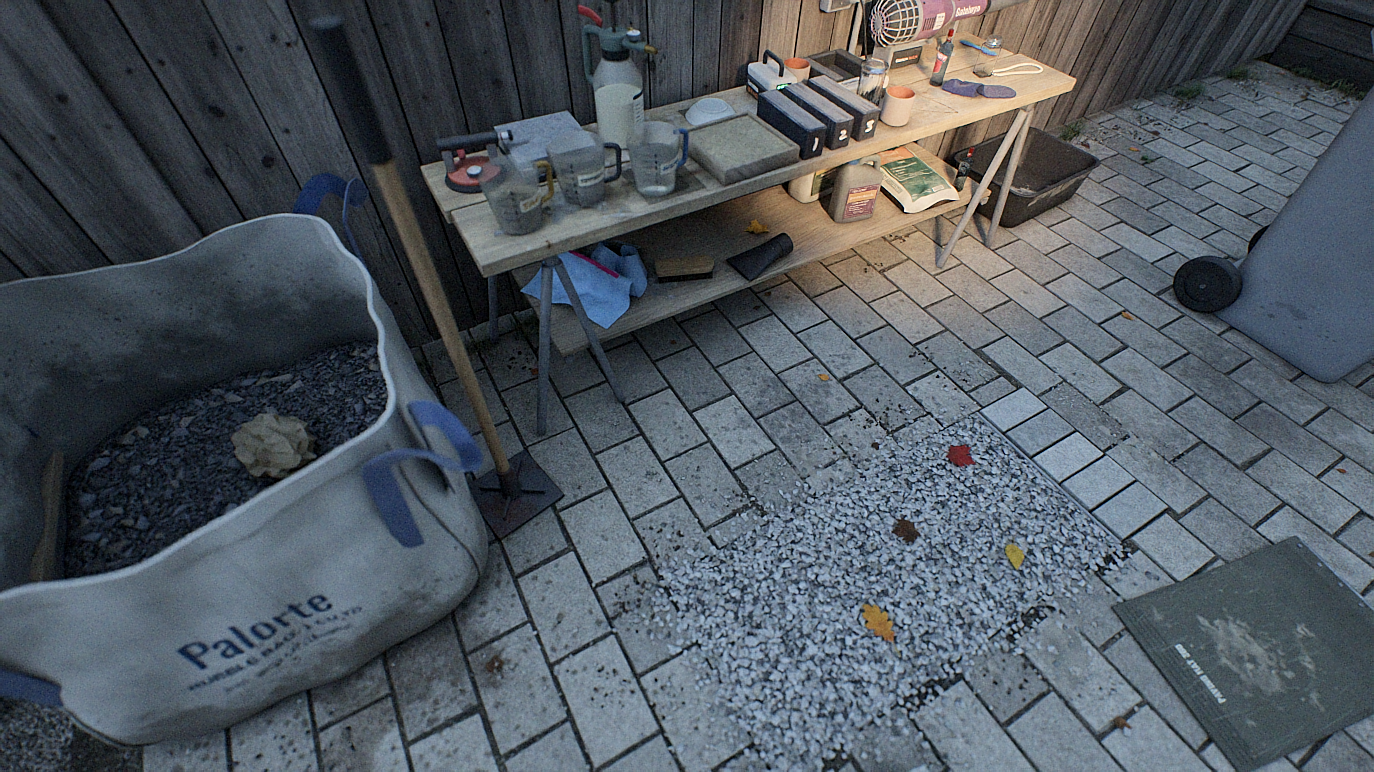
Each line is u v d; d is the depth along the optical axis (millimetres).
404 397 1141
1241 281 2055
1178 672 1397
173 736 1213
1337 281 1847
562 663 1400
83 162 1237
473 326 2022
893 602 1491
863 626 1453
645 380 1954
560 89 1642
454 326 1197
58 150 1206
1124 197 2682
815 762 1275
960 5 1922
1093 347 2078
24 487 1270
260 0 1221
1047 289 2276
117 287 1333
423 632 1438
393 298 1808
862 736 1308
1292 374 2010
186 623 1009
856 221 2066
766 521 1643
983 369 2008
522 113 1640
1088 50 2694
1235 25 3181
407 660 1398
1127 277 2324
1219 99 3308
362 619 1213
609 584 1521
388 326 1349
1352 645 1435
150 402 1559
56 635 906
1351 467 1778
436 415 1005
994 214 2299
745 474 1734
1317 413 1907
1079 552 1588
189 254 1357
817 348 2055
